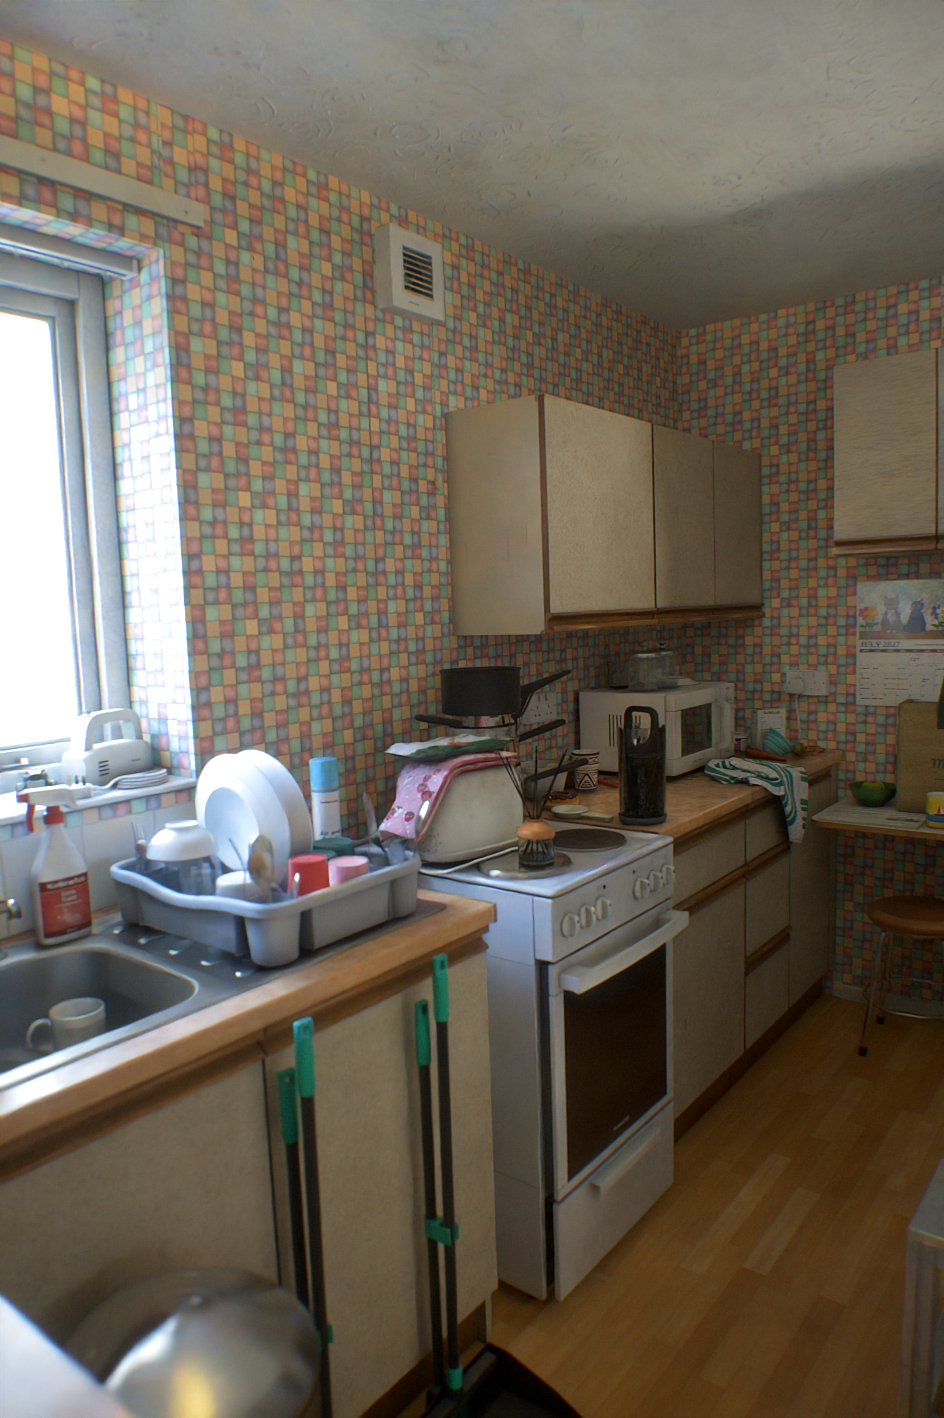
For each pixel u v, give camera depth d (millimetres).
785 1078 2825
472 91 1792
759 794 2686
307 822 1686
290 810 1697
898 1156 2394
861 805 3078
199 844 1612
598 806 2510
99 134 1689
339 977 1420
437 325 2438
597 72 1738
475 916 1676
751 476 3282
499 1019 1893
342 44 1619
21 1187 1062
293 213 2052
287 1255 1384
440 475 2471
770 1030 3022
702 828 2423
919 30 1613
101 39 1565
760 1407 1647
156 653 1958
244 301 1961
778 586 3367
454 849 1955
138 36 1563
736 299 3127
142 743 1951
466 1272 1731
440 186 2207
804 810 2917
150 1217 1198
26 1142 1057
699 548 2979
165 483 1878
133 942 1586
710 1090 2671
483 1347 1714
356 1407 1512
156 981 1459
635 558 2659
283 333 2046
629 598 2641
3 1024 1474
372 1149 1520
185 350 1856
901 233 2568
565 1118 1857
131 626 2005
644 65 1717
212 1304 1020
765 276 2905
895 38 1638
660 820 2278
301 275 2078
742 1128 2565
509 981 1866
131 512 1961
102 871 1758
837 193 2301
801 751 3173
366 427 2254
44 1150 1085
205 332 1890
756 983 2786
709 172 2173
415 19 1556
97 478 1953
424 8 1526
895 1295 1904
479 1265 1762
